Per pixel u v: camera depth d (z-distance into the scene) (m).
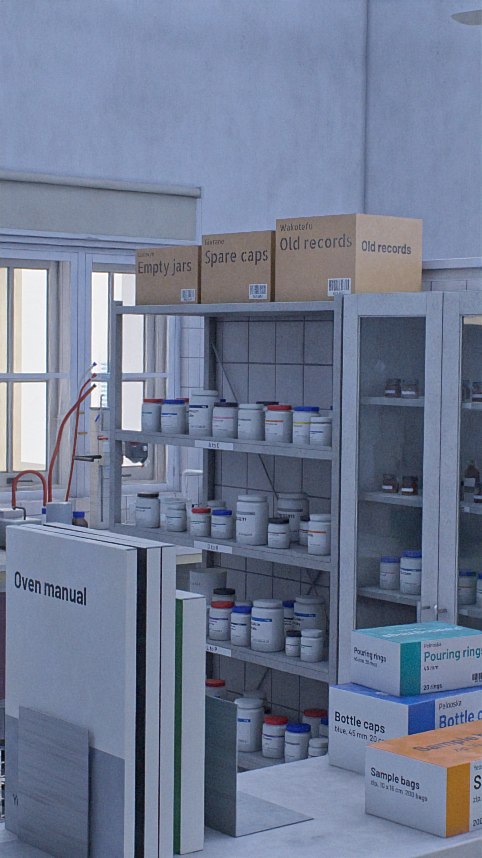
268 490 5.550
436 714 1.726
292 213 8.369
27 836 1.490
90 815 1.415
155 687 1.387
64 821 1.439
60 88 7.433
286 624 5.182
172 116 7.847
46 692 1.472
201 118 7.961
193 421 5.247
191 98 7.915
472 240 8.069
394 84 8.482
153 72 7.762
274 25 8.229
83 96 7.515
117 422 5.501
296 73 8.339
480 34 7.995
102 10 7.559
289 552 4.779
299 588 5.430
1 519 7.098
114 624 1.377
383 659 1.751
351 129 8.604
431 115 8.274
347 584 4.579
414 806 1.552
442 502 4.273
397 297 4.389
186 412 5.541
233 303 4.964
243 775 1.739
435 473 4.291
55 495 7.597
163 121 7.814
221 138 8.047
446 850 1.500
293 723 4.958
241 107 8.118
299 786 1.698
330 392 5.281
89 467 7.712
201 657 1.468
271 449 4.834
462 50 8.093
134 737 1.375
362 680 1.785
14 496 7.184
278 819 1.574
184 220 7.893
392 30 8.484
